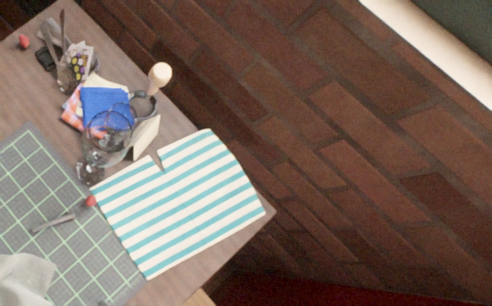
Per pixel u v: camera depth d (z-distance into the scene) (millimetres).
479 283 502
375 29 393
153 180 540
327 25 432
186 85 744
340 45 435
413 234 536
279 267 958
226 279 1223
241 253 1099
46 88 578
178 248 517
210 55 630
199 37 620
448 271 530
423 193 479
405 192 501
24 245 516
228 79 632
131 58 851
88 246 516
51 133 560
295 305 834
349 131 506
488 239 449
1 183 537
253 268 1102
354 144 516
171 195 535
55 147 554
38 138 554
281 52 508
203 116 770
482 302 521
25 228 521
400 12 384
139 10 703
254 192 538
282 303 877
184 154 551
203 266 514
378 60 412
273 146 657
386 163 493
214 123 755
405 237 554
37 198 532
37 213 527
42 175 541
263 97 594
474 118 375
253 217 529
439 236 503
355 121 488
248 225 529
